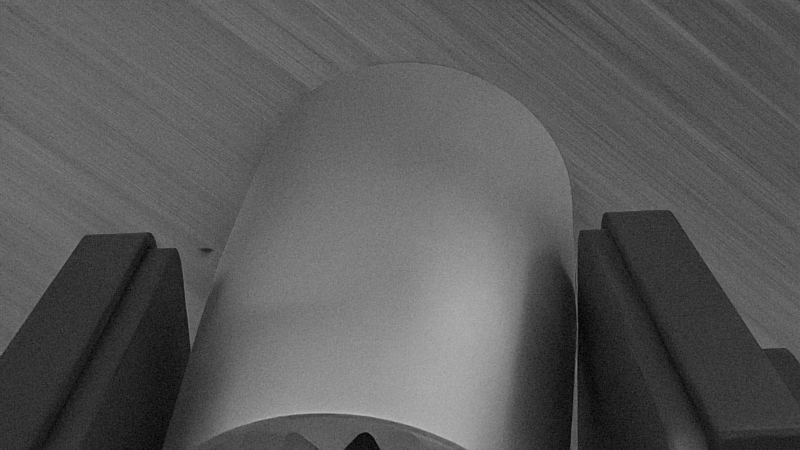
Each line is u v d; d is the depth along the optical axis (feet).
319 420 0.258
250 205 0.345
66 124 0.403
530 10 0.367
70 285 0.300
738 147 0.385
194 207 0.415
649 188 0.395
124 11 0.380
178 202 0.415
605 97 0.380
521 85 0.380
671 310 0.271
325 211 0.313
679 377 0.250
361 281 0.287
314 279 0.290
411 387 0.262
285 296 0.289
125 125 0.401
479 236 0.311
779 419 0.224
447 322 0.281
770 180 0.390
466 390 0.268
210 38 0.382
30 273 0.436
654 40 0.369
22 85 0.397
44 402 0.242
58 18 0.383
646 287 0.284
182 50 0.385
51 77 0.394
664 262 0.298
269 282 0.297
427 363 0.269
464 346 0.278
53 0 0.380
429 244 0.301
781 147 0.383
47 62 0.392
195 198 0.413
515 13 0.368
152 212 0.418
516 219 0.327
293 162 0.345
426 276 0.291
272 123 0.395
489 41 0.374
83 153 0.408
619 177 0.394
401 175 0.322
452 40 0.375
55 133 0.405
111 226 0.422
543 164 0.366
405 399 0.258
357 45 0.379
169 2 0.377
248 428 0.258
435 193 0.318
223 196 0.412
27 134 0.406
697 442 0.230
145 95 0.394
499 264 0.307
